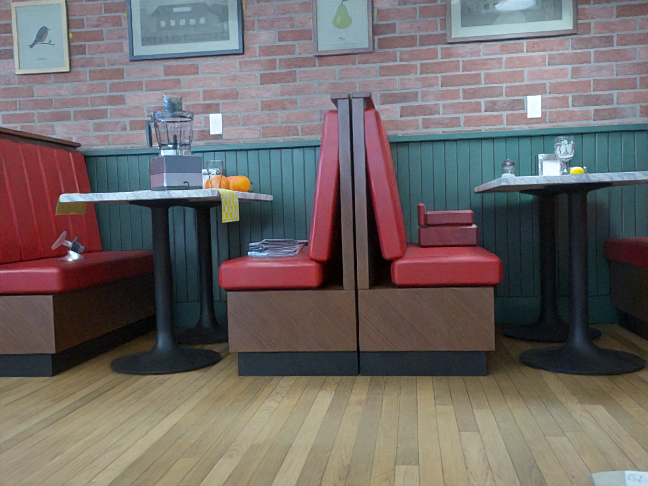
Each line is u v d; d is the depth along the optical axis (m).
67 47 3.872
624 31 3.484
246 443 1.864
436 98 3.626
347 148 2.526
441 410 2.107
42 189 3.347
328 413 2.114
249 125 3.776
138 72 3.844
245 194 3.098
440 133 3.635
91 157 3.894
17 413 2.246
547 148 3.549
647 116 3.487
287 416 2.097
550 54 3.535
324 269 2.664
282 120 3.745
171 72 3.818
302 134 3.735
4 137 3.200
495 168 3.590
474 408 2.119
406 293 2.523
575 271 2.666
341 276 3.103
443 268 2.505
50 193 3.414
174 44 3.792
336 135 2.540
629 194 3.505
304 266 2.577
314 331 2.579
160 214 2.884
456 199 3.625
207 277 3.500
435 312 2.512
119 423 2.089
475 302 2.490
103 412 2.216
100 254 3.522
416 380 2.493
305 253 2.991
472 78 3.595
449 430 1.916
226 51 3.748
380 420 2.026
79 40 3.883
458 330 2.504
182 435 1.952
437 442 1.822
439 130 3.635
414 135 3.617
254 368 2.639
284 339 2.596
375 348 2.550
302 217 3.745
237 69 3.767
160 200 2.792
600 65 3.506
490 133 3.562
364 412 2.112
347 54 3.678
